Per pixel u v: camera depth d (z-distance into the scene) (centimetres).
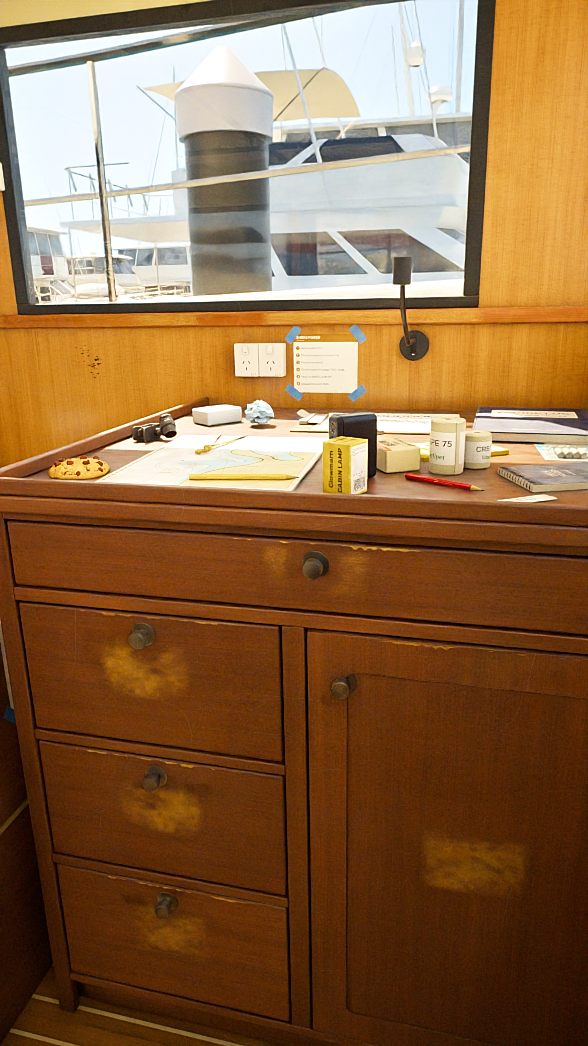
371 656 85.8
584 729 82.0
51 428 181.2
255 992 107.5
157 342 167.4
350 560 83.1
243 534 86.5
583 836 86.1
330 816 94.2
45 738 102.9
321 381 160.4
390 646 84.8
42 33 153.0
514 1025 97.1
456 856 91.4
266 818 97.3
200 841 101.4
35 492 89.6
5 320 174.0
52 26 152.1
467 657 82.7
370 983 101.3
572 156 135.8
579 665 79.7
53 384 177.4
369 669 86.4
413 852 92.9
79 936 113.5
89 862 108.0
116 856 106.4
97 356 172.2
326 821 94.6
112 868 107.2
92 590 93.5
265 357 159.0
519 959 93.7
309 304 155.8
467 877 92.0
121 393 173.5
